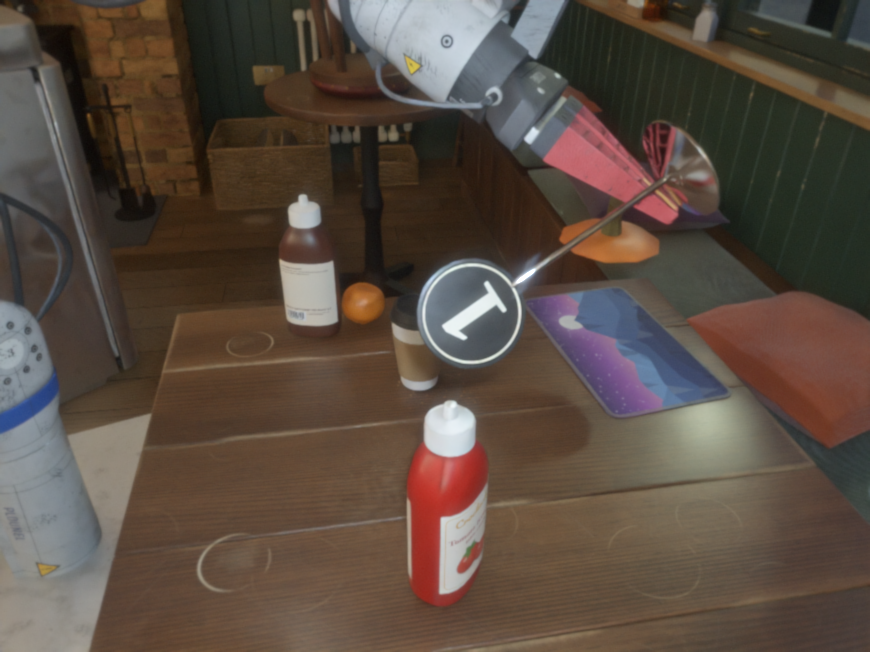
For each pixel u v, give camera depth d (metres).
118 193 2.917
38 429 0.688
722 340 1.176
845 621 0.570
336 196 3.249
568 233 0.847
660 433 0.764
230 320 0.951
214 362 0.868
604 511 0.668
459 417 0.505
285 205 3.128
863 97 1.444
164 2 2.794
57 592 0.753
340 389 0.825
